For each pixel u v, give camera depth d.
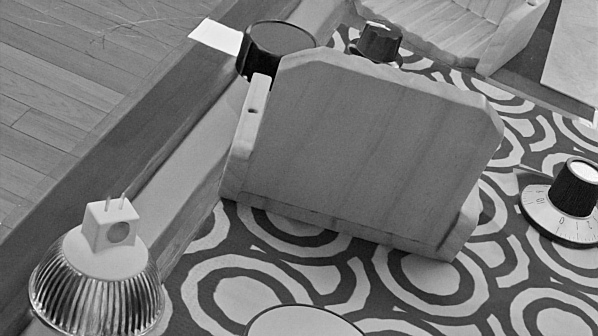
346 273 0.447
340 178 0.443
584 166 0.515
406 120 0.412
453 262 0.474
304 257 0.448
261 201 0.461
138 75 2.306
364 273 0.451
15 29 2.315
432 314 0.442
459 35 0.643
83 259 0.371
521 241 0.502
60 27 2.372
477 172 0.427
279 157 0.439
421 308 0.443
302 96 0.411
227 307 0.411
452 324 0.440
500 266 0.481
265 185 0.454
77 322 0.372
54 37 2.333
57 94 2.167
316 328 0.387
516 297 0.467
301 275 0.438
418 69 0.607
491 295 0.463
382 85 0.400
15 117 2.068
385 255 0.464
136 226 0.374
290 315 0.389
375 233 0.465
